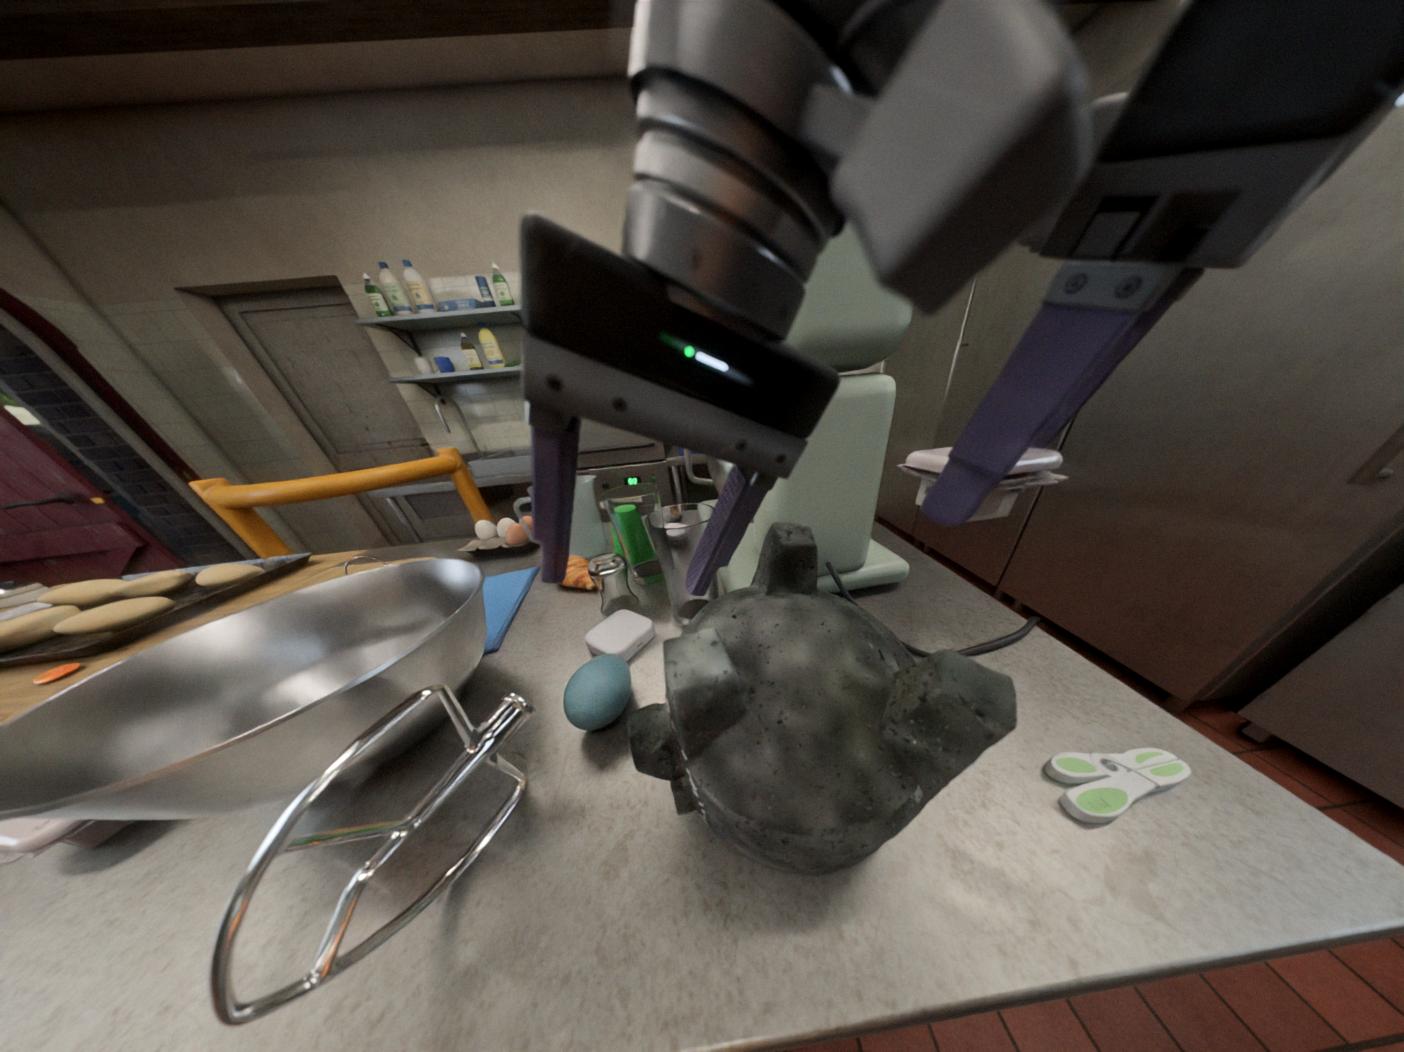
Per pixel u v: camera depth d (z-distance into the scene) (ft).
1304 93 0.219
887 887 0.588
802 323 0.846
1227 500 2.839
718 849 0.660
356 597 1.154
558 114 5.254
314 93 4.918
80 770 0.654
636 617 1.305
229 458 7.305
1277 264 2.466
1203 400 2.903
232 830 0.776
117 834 0.792
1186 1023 1.910
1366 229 2.136
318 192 5.431
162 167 5.142
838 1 0.194
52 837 0.705
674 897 0.602
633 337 0.307
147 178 5.183
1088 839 0.622
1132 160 0.278
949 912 0.554
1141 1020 1.931
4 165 4.987
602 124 5.352
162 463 6.393
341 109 5.023
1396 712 2.422
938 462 0.580
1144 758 0.709
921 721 0.480
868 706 0.552
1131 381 3.358
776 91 0.205
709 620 0.739
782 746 0.513
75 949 0.612
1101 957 0.498
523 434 7.640
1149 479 3.315
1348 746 2.628
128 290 5.803
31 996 0.563
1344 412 2.282
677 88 0.220
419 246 5.874
